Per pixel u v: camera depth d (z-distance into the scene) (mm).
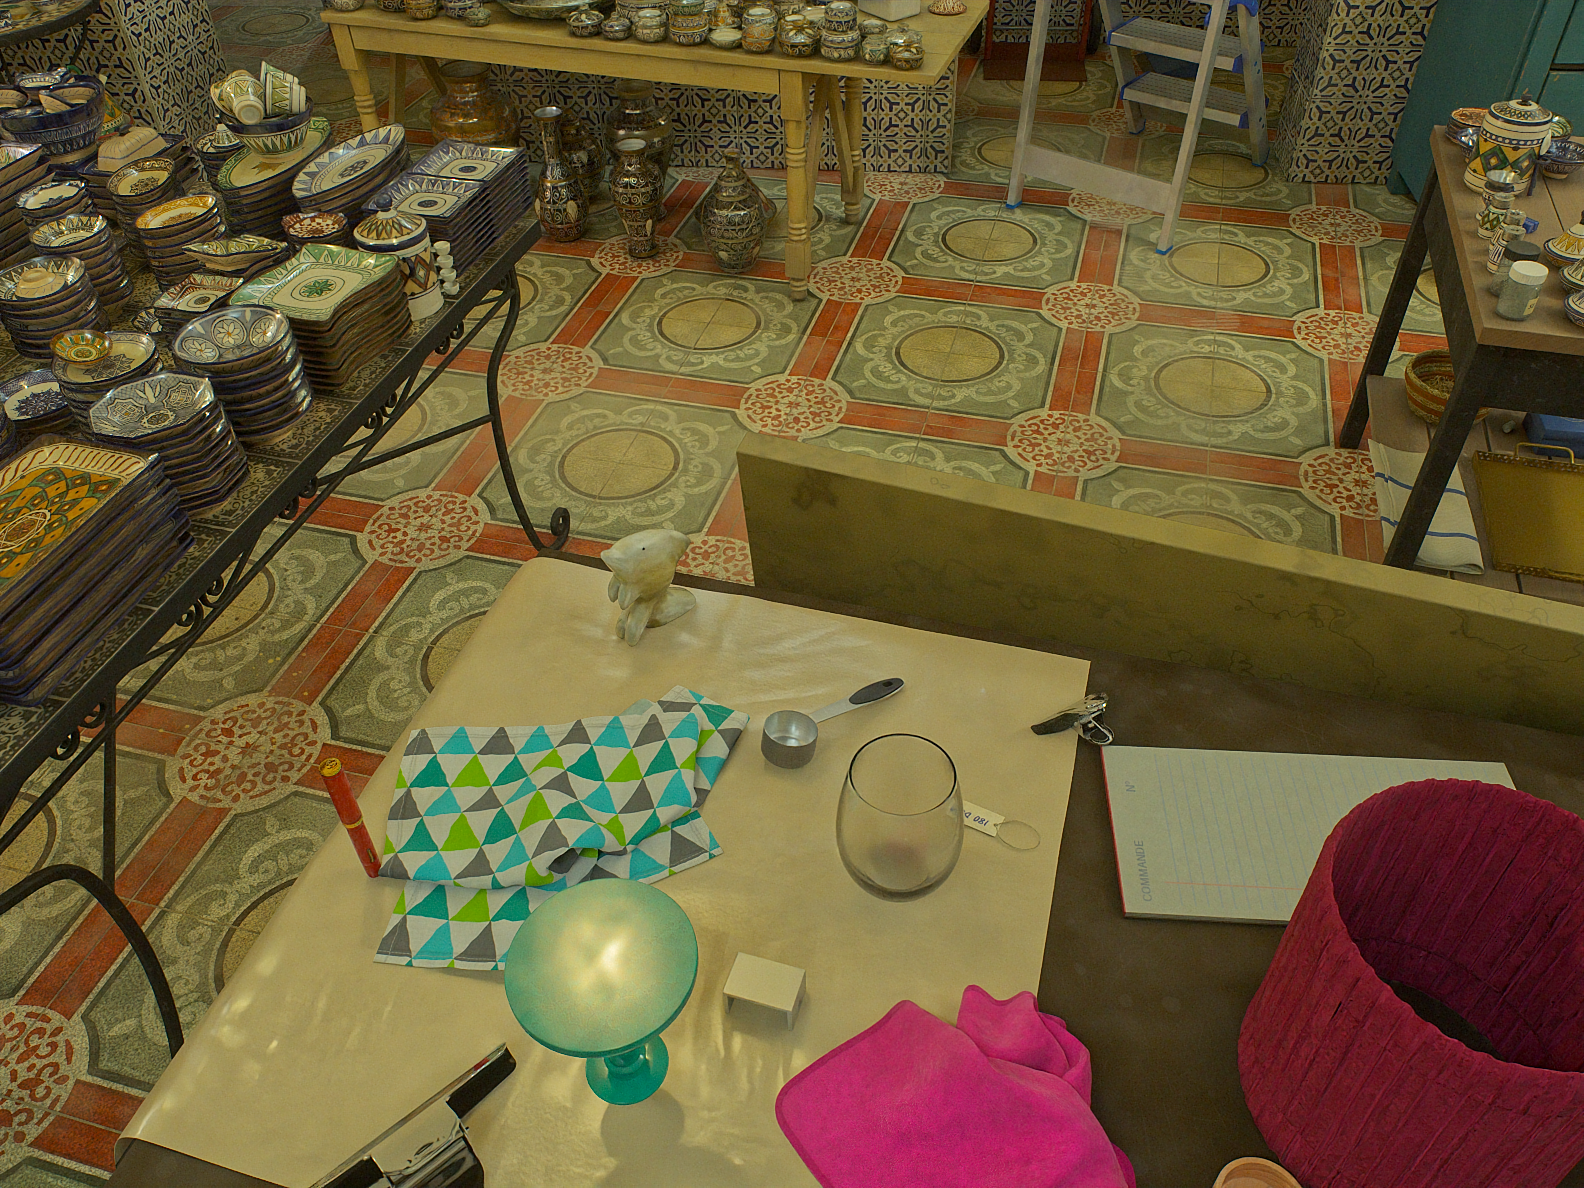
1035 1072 725
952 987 803
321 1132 741
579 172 3758
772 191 3927
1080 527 1020
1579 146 2217
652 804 903
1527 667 954
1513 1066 553
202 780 2175
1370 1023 597
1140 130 4202
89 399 1654
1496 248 1943
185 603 1506
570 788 912
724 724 966
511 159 2144
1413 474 2415
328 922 848
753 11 3037
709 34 3014
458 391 3096
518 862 852
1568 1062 697
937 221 3744
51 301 1779
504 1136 736
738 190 3362
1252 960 814
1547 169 2205
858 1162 718
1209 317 3285
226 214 2086
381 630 2452
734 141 4006
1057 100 4445
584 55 3124
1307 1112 669
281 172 2067
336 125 4417
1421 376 2618
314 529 2696
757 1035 781
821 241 3663
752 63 2973
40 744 1326
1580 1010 684
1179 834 883
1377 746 947
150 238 1929
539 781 908
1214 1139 727
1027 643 1039
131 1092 1752
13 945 1935
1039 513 1031
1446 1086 579
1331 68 3653
